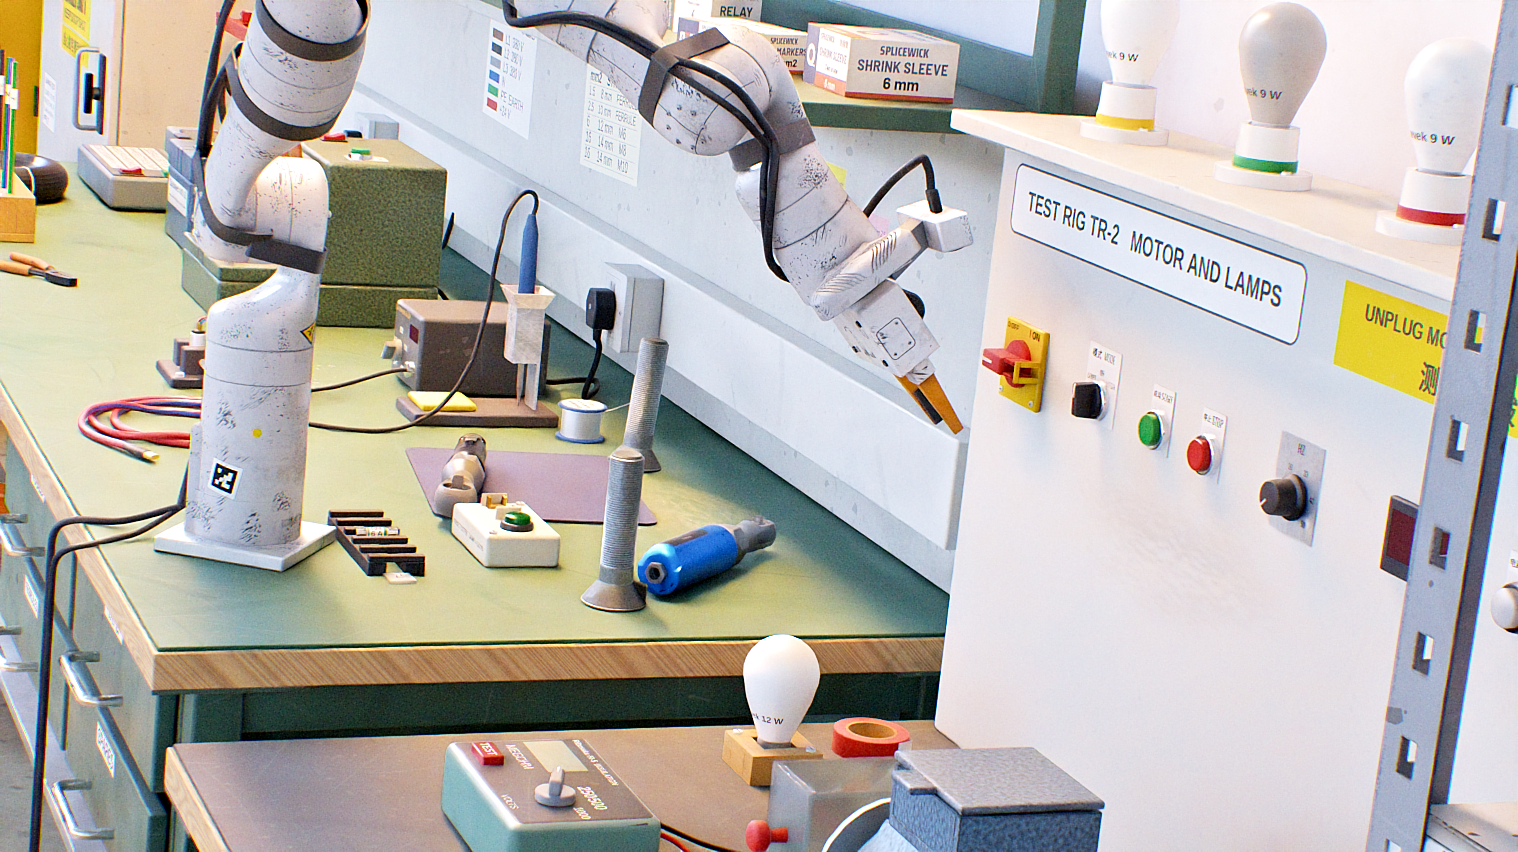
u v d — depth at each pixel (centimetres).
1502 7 128.2
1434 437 132.2
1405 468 180.2
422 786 215.8
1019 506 227.4
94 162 423.9
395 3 438.3
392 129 422.1
